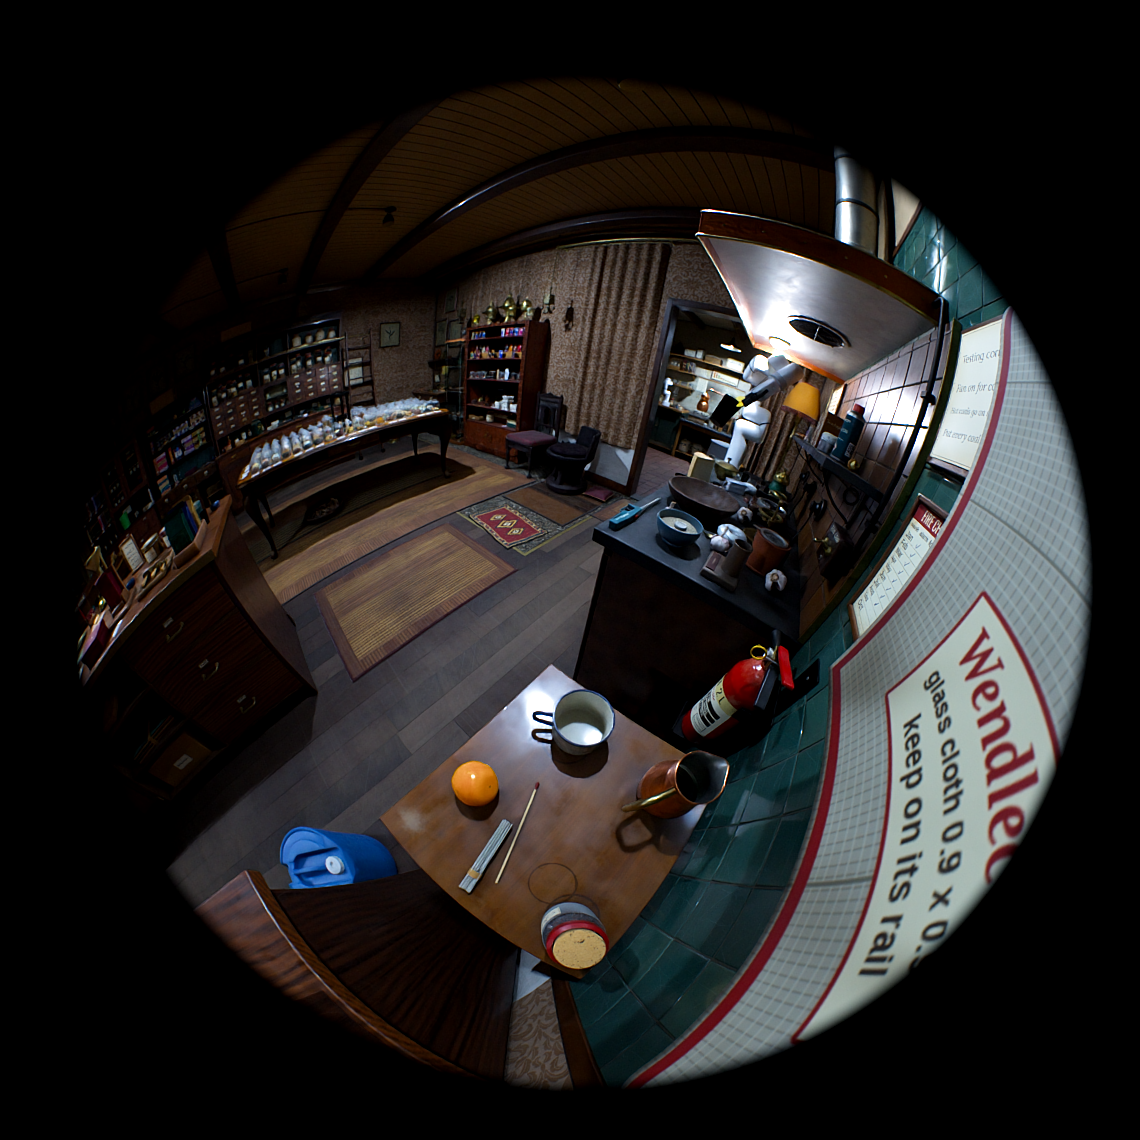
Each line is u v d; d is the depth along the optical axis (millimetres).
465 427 3599
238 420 1451
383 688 1121
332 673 1088
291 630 1082
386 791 785
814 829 105
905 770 67
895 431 287
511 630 1526
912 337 165
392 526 2071
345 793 708
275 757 657
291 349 1506
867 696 143
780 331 651
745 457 2048
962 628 66
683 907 216
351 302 1889
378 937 133
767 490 1043
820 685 346
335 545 1793
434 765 930
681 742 1000
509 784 390
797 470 1618
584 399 2693
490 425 3299
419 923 253
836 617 400
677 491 799
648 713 992
